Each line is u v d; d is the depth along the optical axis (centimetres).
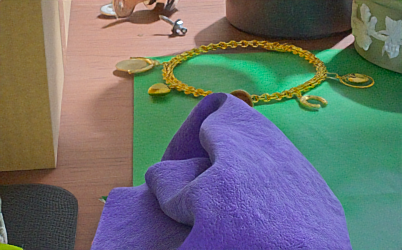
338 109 58.4
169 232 42.3
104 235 43.6
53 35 56.7
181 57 65.9
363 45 64.9
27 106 51.1
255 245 39.6
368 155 52.8
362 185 49.6
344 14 70.0
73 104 60.6
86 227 46.9
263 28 69.9
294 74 63.7
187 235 41.7
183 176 44.0
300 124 56.7
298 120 57.2
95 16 76.3
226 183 40.4
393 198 48.3
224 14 75.8
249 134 45.3
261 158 43.1
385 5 62.0
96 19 75.6
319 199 43.9
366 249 44.1
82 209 48.5
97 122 58.0
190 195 40.0
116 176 51.6
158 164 45.2
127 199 45.3
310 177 44.9
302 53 66.4
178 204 40.7
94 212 48.2
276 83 62.3
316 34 69.5
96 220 47.5
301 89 60.6
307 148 53.8
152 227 43.2
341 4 69.5
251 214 40.3
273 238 40.1
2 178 51.7
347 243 42.4
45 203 48.8
